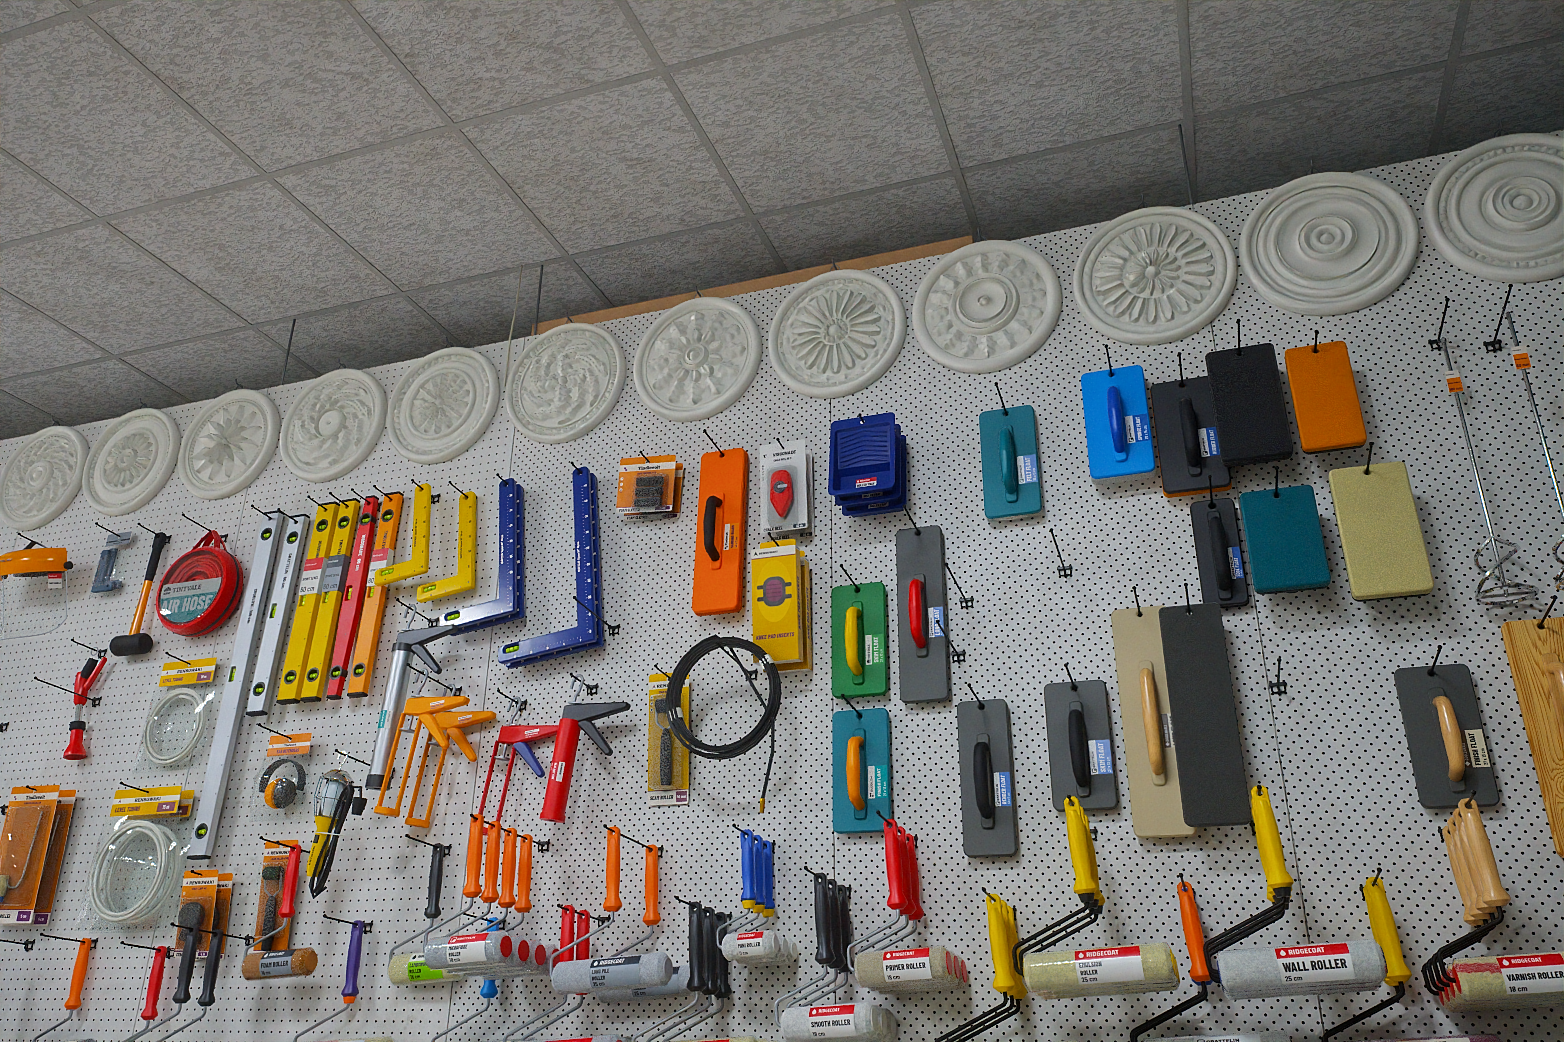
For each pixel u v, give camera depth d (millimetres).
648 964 2352
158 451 3778
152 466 3765
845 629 2653
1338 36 2757
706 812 2705
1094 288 2862
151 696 3418
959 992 2377
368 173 3228
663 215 3384
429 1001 2762
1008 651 2607
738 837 2657
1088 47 2792
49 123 3062
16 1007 3161
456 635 3091
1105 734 2437
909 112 2994
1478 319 2533
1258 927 2101
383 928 2876
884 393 2966
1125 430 2640
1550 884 2113
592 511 3092
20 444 4059
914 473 2852
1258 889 2265
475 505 3250
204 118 3037
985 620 2652
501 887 2632
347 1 2683
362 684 3105
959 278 3001
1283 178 3218
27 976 3188
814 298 3131
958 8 2688
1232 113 2987
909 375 2961
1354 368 2584
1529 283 2525
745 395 3109
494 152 3146
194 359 4148
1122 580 2581
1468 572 2351
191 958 2793
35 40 2804
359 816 3021
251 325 3937
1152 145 3099
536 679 2996
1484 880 1938
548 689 2973
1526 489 2373
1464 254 2570
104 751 3399
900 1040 2381
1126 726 2426
